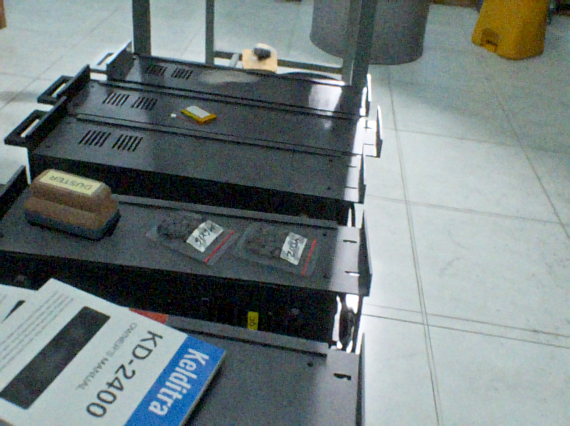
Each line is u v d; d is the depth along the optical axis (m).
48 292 0.652
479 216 1.924
